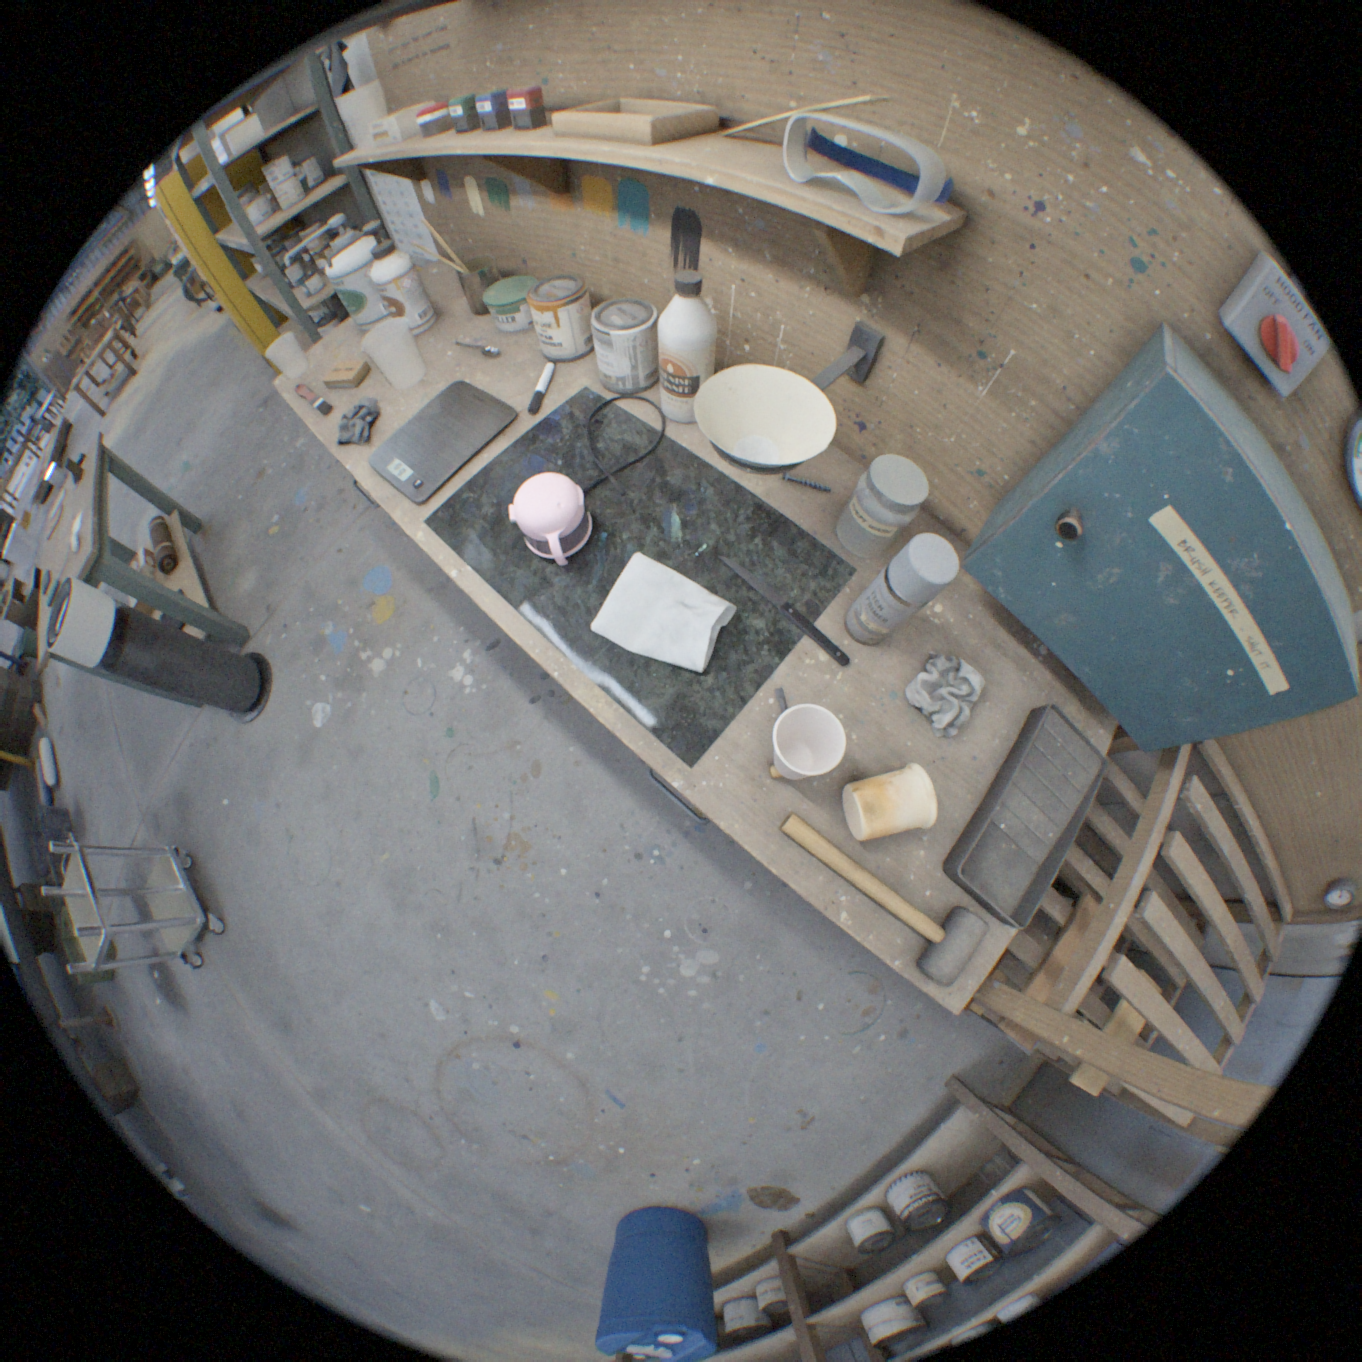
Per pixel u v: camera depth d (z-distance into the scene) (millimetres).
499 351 770
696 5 157
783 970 1274
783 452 486
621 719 580
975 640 609
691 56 241
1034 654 604
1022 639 610
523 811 1406
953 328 403
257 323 1411
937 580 418
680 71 267
